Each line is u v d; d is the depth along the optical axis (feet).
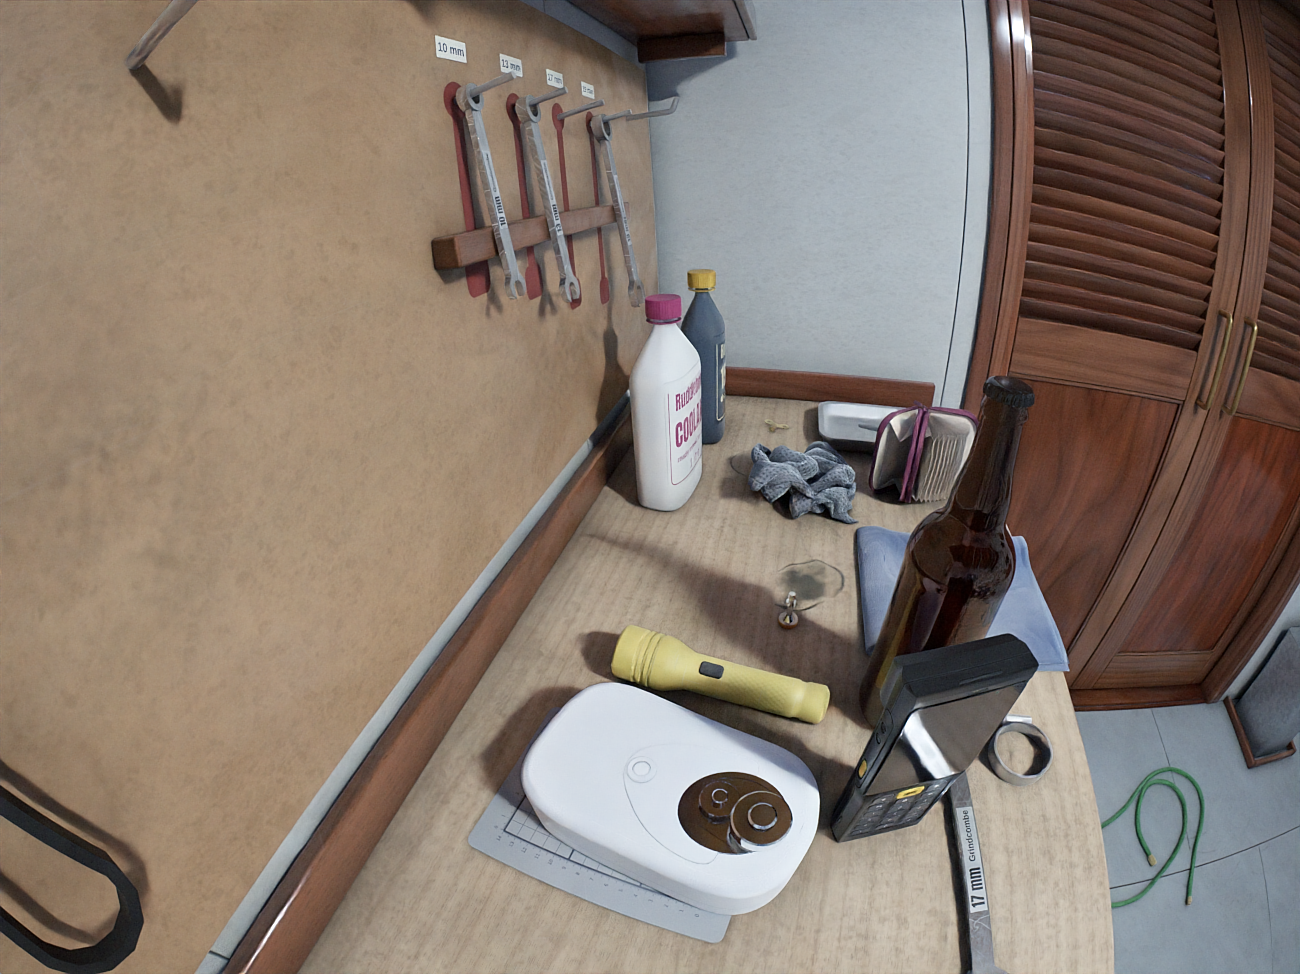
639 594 1.649
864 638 1.399
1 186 0.220
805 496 1.856
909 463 1.811
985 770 0.962
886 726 0.682
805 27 2.000
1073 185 2.113
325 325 0.792
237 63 0.483
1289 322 1.664
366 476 0.934
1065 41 1.685
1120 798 2.665
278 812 0.681
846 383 2.742
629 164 2.141
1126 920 1.729
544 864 0.900
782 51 2.106
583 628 1.533
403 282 0.967
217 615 0.616
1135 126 1.736
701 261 2.829
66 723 0.344
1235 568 2.628
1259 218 1.499
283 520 0.745
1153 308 2.194
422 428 1.087
